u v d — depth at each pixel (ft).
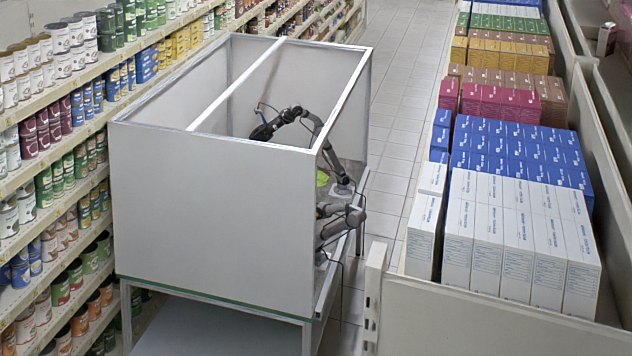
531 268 4.340
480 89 6.987
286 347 11.075
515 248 4.337
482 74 7.795
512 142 6.081
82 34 9.510
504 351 3.960
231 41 14.210
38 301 9.365
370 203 16.648
